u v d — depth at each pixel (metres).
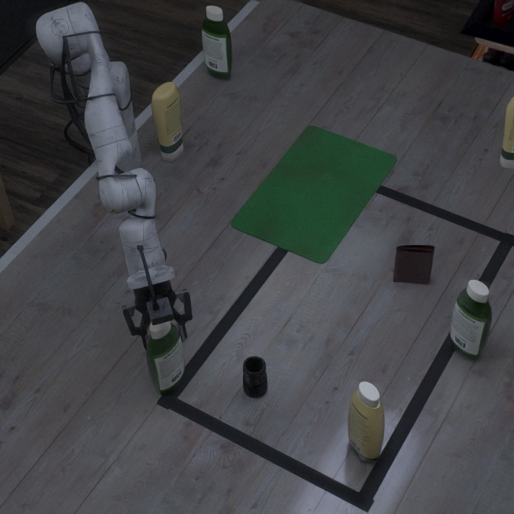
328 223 2.393
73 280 2.306
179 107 2.456
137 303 1.991
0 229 3.462
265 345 2.174
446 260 2.314
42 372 2.145
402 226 2.385
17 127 3.795
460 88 2.698
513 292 2.248
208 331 2.202
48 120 3.816
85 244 2.376
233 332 2.199
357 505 1.927
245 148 2.572
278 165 2.524
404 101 2.671
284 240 2.363
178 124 2.484
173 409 2.076
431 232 2.370
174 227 2.403
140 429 2.048
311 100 2.684
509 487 1.943
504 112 2.632
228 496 1.947
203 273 2.309
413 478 1.961
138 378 2.128
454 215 2.402
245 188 2.480
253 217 2.413
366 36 2.853
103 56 1.880
